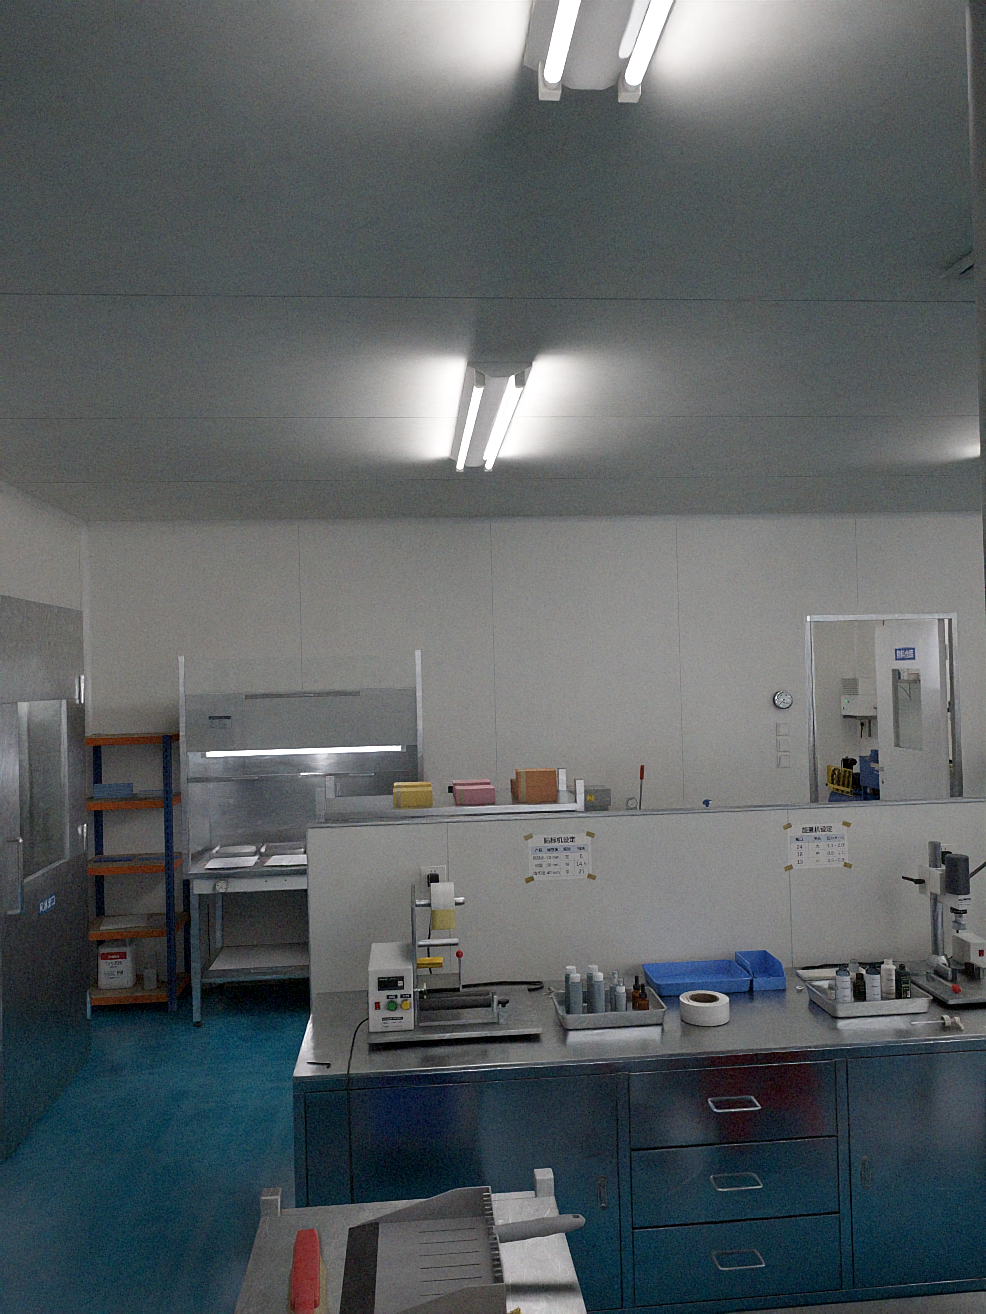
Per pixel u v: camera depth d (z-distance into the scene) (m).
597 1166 2.541
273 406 3.434
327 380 3.151
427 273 2.334
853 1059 2.606
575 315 2.634
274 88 1.589
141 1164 3.635
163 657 5.771
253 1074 4.439
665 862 3.271
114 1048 4.800
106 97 1.602
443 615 5.921
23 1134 3.843
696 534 6.067
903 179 1.941
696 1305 2.557
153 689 5.763
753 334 2.821
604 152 1.811
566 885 3.241
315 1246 1.333
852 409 3.676
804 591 6.121
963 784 6.191
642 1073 2.555
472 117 1.686
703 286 2.457
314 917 3.167
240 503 5.290
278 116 1.668
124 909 5.727
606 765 5.992
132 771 5.744
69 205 1.959
